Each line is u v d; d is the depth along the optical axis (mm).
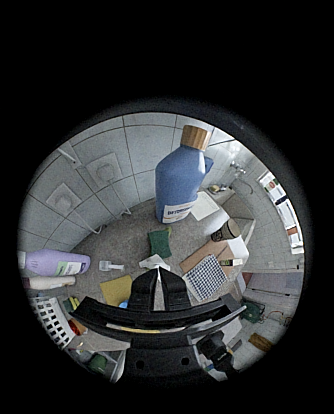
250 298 842
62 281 119
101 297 200
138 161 145
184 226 316
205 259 276
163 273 93
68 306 105
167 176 111
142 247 275
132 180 199
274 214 286
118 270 242
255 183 331
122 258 255
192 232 313
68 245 192
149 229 296
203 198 383
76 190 96
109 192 184
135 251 268
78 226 185
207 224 335
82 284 196
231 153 174
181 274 264
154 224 303
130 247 269
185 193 158
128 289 227
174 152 84
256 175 270
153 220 308
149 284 62
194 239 306
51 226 82
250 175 326
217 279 253
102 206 210
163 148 132
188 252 289
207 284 246
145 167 176
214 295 251
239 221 650
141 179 214
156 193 181
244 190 491
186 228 314
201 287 243
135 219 301
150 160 159
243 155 175
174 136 97
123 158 114
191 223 324
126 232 282
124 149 92
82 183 97
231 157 205
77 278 196
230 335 174
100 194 167
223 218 365
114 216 295
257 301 658
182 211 243
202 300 230
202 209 355
